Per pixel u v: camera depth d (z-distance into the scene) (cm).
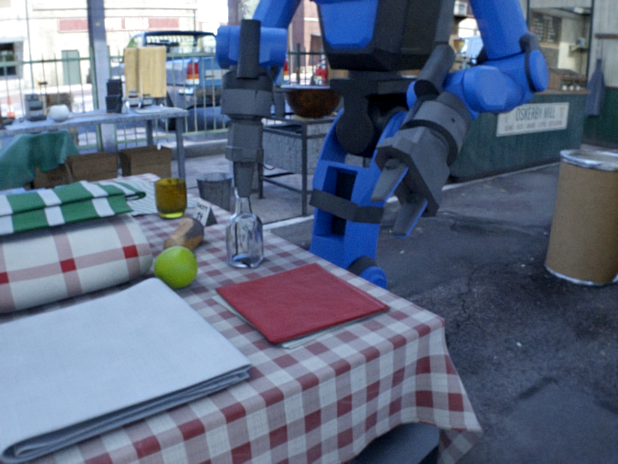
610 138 682.6
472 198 414.0
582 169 237.8
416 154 60.5
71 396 51.0
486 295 242.1
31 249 77.0
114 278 80.5
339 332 68.6
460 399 68.2
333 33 99.2
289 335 66.3
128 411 49.9
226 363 57.3
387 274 268.1
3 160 409.3
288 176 491.8
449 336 206.4
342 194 111.2
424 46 100.1
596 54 672.3
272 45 81.6
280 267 90.3
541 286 250.2
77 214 85.5
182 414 52.1
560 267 258.4
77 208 86.8
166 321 66.3
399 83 103.1
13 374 53.7
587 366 180.5
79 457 45.1
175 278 78.8
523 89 85.9
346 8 95.3
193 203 130.2
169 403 53.0
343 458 63.7
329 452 62.5
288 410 56.9
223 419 51.8
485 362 187.1
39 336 62.9
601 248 242.4
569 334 203.9
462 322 217.4
